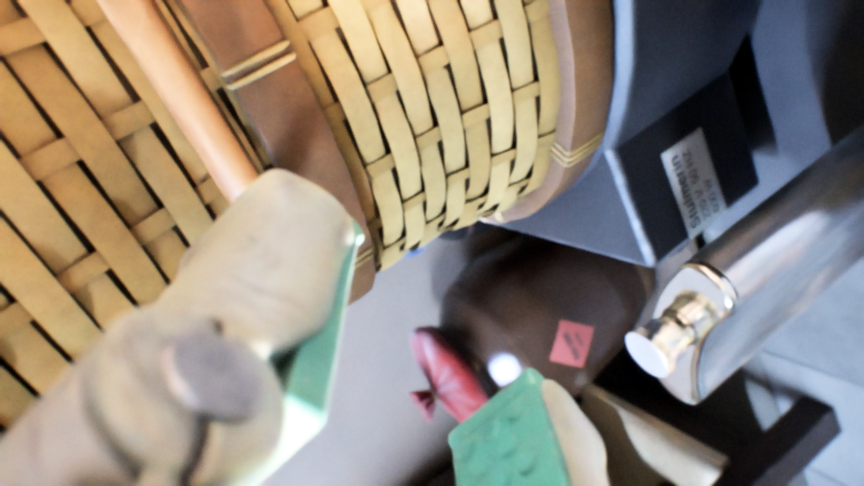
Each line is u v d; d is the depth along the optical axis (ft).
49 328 0.669
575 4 0.858
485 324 4.102
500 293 4.152
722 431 5.551
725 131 1.199
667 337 0.925
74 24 0.662
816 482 4.932
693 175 1.180
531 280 4.158
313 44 0.777
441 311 4.474
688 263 0.858
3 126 0.633
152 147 0.704
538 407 0.277
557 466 0.250
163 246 0.731
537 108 0.964
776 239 0.856
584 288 4.196
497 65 0.886
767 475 4.123
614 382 5.364
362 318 4.852
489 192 1.059
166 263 0.737
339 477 4.966
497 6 0.845
